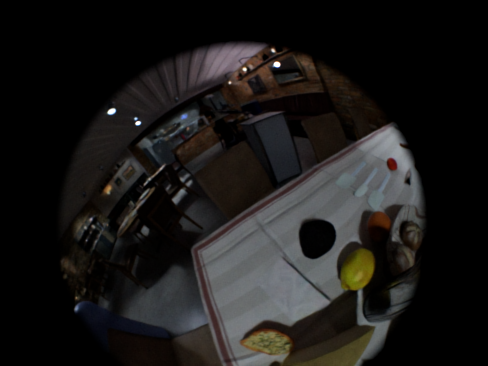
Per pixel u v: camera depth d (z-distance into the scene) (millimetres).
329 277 259
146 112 2513
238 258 405
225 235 485
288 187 488
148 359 367
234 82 3118
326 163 477
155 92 1659
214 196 877
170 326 1128
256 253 389
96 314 481
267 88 2431
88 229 3401
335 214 341
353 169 396
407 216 171
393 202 242
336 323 189
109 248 3979
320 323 208
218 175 859
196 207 2345
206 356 468
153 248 2252
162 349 484
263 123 1095
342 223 315
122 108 1257
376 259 213
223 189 892
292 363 119
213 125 4775
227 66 2059
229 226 501
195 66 1407
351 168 403
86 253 2936
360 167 374
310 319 215
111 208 4865
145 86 1136
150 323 1240
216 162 834
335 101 1382
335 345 119
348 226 300
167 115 3742
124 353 291
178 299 1321
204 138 5018
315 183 445
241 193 946
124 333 389
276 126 1133
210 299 354
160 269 1783
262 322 265
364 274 171
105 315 567
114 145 2688
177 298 1335
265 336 223
